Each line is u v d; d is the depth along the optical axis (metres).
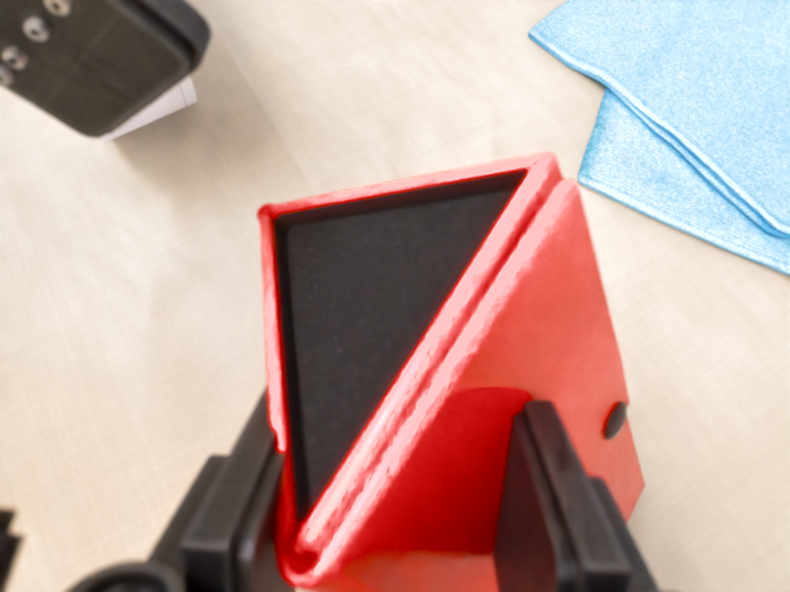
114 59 0.075
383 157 0.308
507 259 0.081
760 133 0.315
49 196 0.289
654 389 0.266
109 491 0.237
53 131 0.304
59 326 0.263
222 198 0.293
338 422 0.081
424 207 0.099
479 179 0.094
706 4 0.352
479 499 0.090
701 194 0.304
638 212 0.303
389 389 0.080
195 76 0.323
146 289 0.272
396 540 0.074
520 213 0.085
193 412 0.251
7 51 0.074
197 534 0.060
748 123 0.317
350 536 0.067
